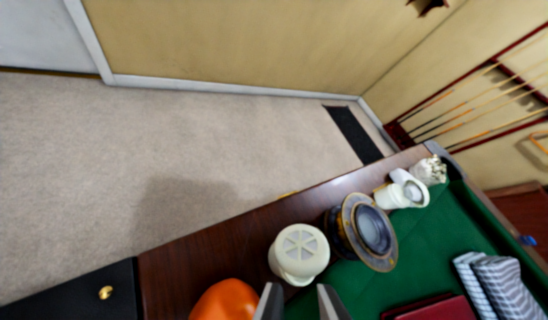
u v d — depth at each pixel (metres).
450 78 1.838
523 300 0.327
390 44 1.808
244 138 1.306
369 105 2.593
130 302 0.128
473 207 0.569
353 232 0.193
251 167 1.197
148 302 0.133
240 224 0.194
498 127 1.594
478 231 0.547
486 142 1.709
